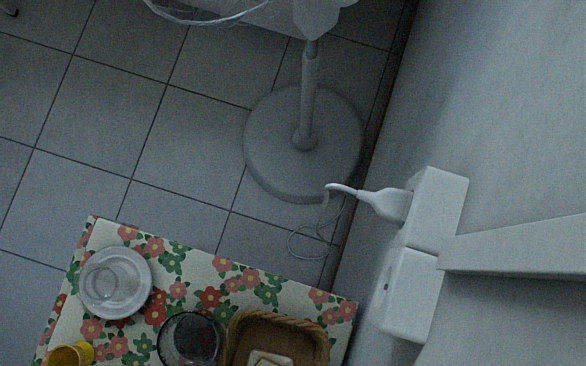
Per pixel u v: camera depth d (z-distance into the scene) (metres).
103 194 1.522
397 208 0.452
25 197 1.520
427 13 1.198
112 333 0.740
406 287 0.412
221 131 1.555
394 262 0.432
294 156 1.499
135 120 1.560
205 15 1.617
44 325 1.458
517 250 0.252
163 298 0.749
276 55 1.596
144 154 1.542
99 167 1.536
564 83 0.297
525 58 0.382
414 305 0.409
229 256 1.493
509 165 0.345
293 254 1.488
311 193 1.493
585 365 0.195
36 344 1.450
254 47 1.600
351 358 0.729
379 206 0.453
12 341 1.451
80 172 1.533
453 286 0.381
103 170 1.536
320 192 1.494
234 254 1.494
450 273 0.398
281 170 1.499
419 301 0.410
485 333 0.297
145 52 1.596
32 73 1.583
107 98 1.571
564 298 0.225
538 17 0.382
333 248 1.497
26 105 1.566
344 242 1.426
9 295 1.472
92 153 1.543
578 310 0.211
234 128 1.557
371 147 1.491
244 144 1.533
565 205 0.250
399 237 0.446
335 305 0.748
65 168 1.535
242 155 1.543
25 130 1.554
